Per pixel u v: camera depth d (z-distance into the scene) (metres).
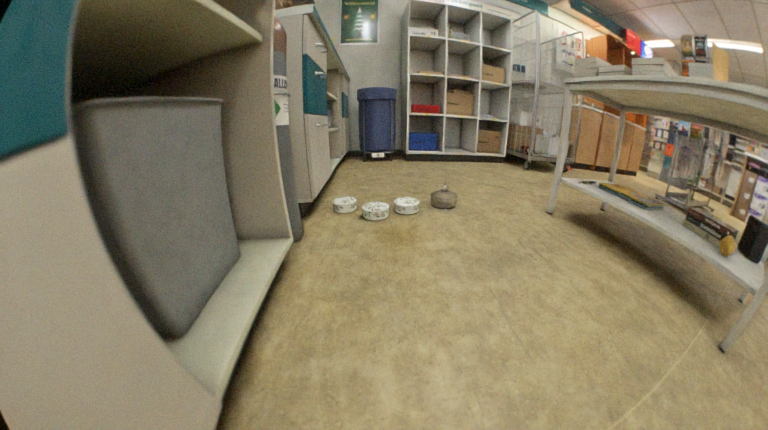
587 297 0.502
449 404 0.301
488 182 1.606
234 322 0.324
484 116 2.274
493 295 0.551
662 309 0.386
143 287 0.199
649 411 0.177
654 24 1.384
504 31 1.914
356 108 2.394
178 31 0.212
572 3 1.643
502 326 0.455
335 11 1.874
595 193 0.776
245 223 0.581
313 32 0.743
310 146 0.857
